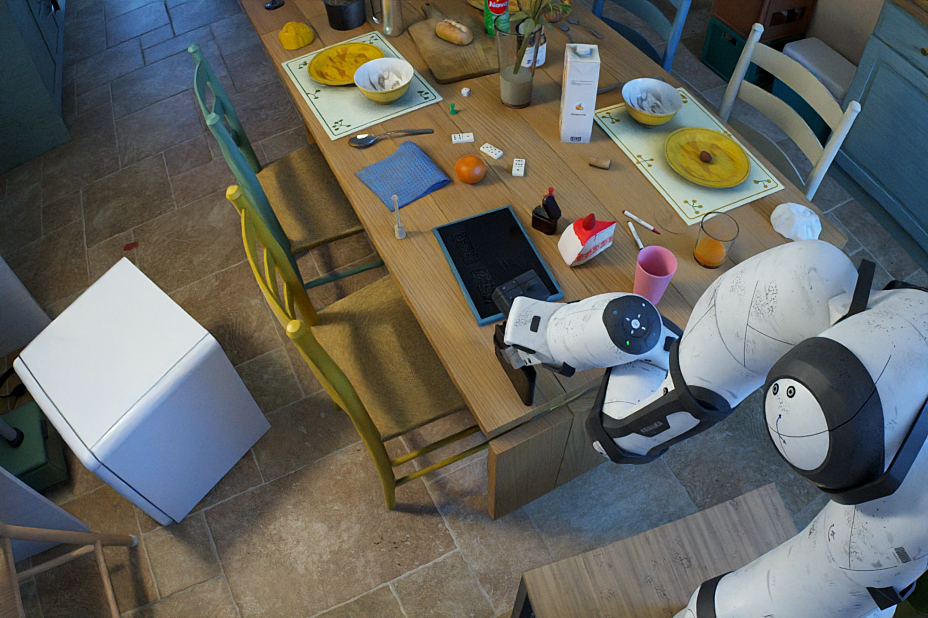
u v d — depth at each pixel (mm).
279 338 2065
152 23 3365
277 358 2021
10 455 1615
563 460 1262
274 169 1877
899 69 1892
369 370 1479
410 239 1284
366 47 1658
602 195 1343
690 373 599
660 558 964
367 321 1558
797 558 513
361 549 1669
